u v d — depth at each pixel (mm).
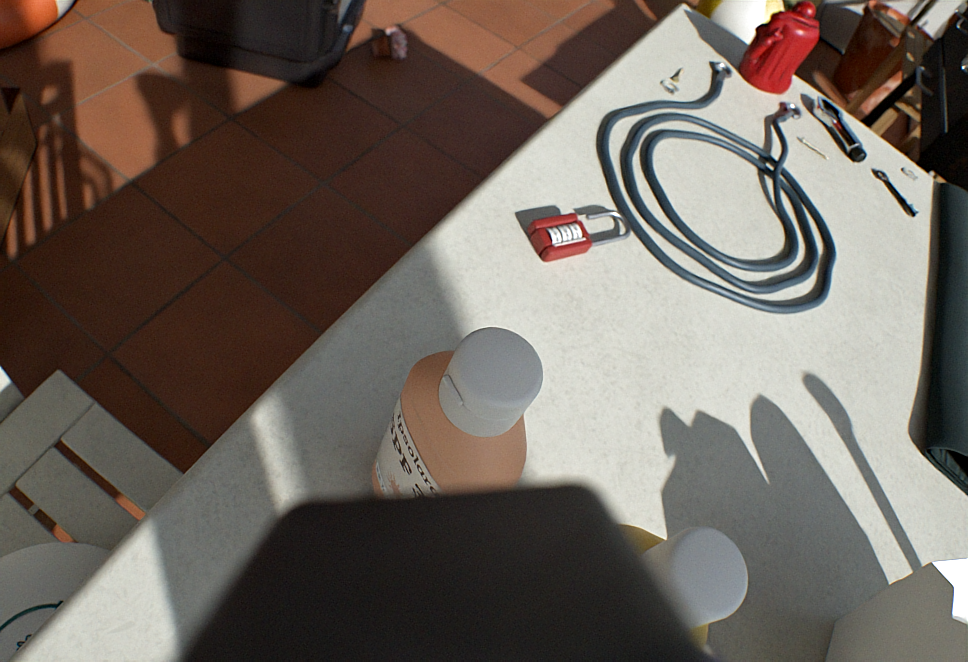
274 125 1480
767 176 637
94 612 274
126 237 1205
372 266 1335
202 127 1417
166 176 1313
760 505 415
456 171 1560
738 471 425
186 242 1240
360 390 381
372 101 1620
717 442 433
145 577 291
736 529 399
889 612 326
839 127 730
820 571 399
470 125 1672
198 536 310
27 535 512
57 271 1122
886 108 1507
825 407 482
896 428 494
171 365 1095
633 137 590
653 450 415
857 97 2323
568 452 397
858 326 550
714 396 454
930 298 616
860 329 548
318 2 1264
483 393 216
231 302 1197
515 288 456
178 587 293
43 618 460
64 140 1288
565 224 485
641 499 393
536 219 500
